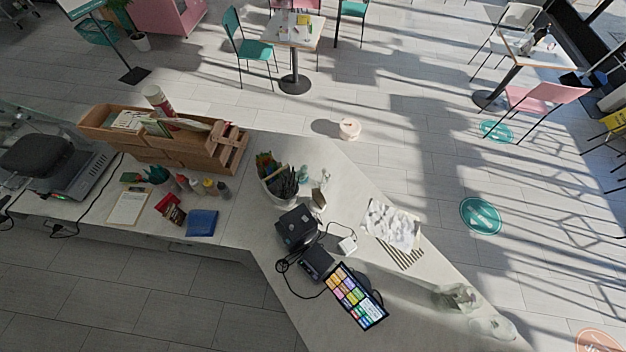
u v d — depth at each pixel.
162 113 1.060
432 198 2.375
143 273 1.922
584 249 2.161
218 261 1.991
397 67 3.468
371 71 3.397
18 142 1.150
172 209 1.168
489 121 2.964
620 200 2.443
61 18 3.807
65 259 1.954
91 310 1.778
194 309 1.806
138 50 3.448
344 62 3.483
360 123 2.865
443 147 2.720
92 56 3.337
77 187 1.264
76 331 1.708
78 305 1.791
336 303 1.105
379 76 3.345
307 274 1.071
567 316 1.875
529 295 1.944
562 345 1.774
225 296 1.859
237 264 1.984
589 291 1.977
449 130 2.860
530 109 2.437
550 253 2.131
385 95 3.143
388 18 4.196
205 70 3.271
